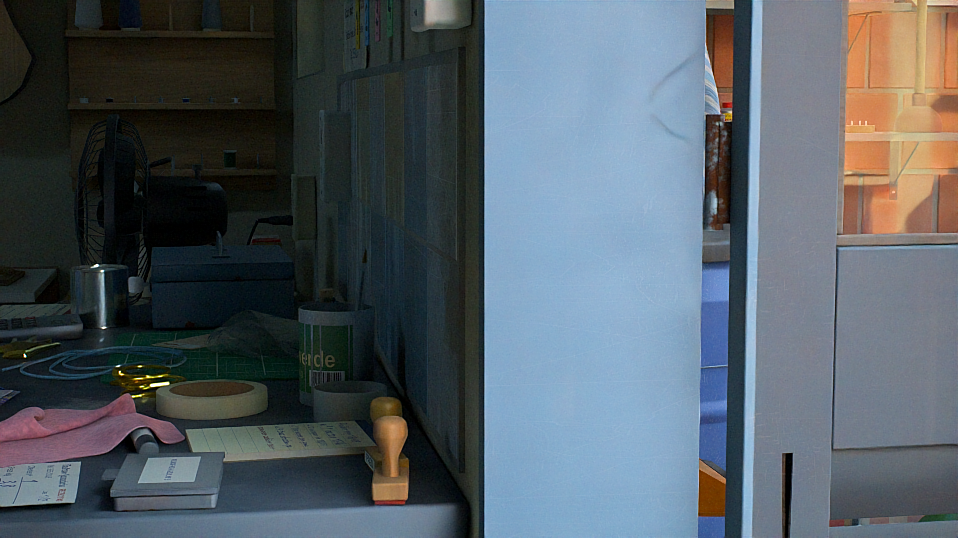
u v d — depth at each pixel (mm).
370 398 1384
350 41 1998
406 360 1445
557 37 1036
